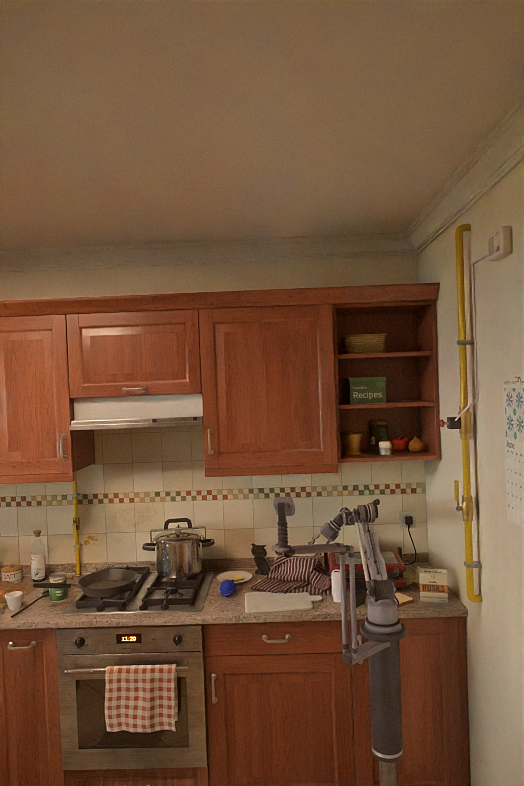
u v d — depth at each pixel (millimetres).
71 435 2604
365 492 2891
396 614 2123
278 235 2747
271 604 2392
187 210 2303
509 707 1902
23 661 2363
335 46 1211
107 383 2587
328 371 2563
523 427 1703
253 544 2833
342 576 1997
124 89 1353
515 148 1640
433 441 2635
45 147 1657
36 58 1213
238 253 2861
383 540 2894
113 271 2905
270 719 2346
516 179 1698
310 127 1593
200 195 2127
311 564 2646
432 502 2777
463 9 1104
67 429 2592
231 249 2845
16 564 2935
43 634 2358
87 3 1046
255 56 1237
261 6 1073
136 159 1770
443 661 2326
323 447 2570
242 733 2350
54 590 2531
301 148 1734
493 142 1692
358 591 2374
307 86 1371
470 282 2127
